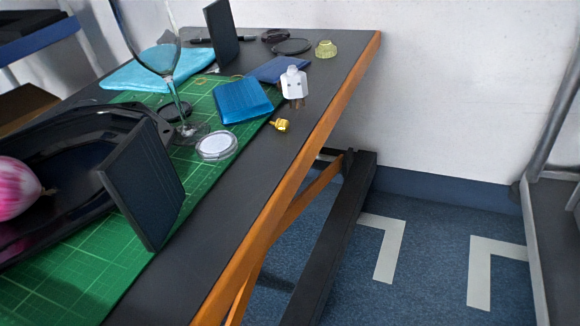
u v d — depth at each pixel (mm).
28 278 329
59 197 410
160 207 332
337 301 802
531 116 739
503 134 788
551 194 711
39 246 320
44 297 310
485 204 928
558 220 662
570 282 570
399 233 921
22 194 371
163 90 590
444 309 756
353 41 658
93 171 441
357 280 836
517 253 832
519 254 829
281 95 531
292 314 596
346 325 758
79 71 1246
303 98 493
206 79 605
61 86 1352
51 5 1085
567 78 593
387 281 823
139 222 304
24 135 494
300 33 727
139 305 295
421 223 937
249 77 580
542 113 726
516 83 708
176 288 303
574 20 605
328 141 1004
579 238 628
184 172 419
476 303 756
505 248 846
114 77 663
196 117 515
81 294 307
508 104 741
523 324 711
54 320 291
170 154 452
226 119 467
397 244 896
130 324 283
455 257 847
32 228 376
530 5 616
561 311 538
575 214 649
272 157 424
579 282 568
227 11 635
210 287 299
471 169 880
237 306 515
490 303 752
